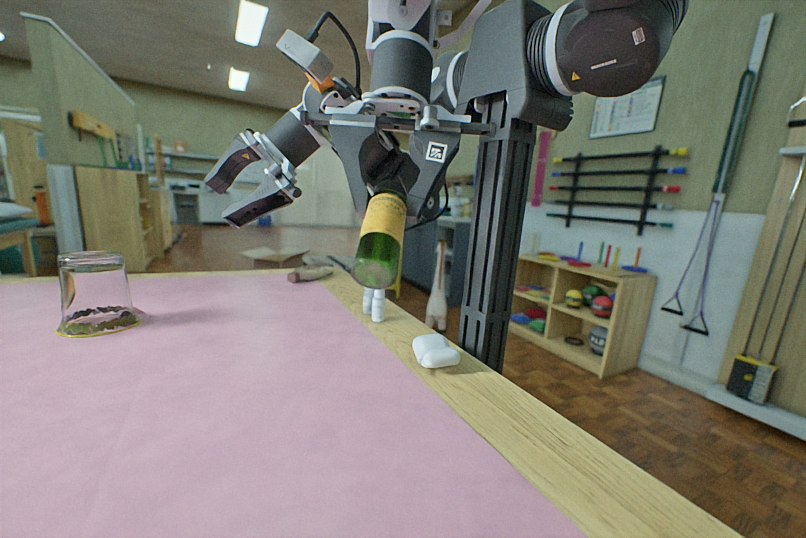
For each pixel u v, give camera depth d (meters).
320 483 0.245
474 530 0.219
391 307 0.658
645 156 2.103
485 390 0.389
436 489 0.248
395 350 0.473
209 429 0.291
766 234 1.667
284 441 0.284
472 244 0.569
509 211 0.529
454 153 0.318
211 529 0.207
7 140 3.395
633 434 1.545
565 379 2.004
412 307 3.125
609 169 2.362
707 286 1.911
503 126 0.509
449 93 0.569
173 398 0.329
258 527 0.210
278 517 0.218
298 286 0.750
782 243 1.621
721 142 1.835
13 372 0.351
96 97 3.953
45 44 2.874
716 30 1.831
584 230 2.536
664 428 1.607
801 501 1.238
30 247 2.544
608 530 0.228
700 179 1.922
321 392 0.358
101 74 4.181
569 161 2.554
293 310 0.597
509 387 0.399
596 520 0.234
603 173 2.327
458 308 3.202
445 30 3.913
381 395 0.361
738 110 1.751
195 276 0.766
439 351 0.413
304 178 9.400
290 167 0.427
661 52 0.351
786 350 1.627
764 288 1.631
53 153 3.041
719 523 0.240
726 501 1.212
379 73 0.292
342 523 0.217
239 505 0.223
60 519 0.206
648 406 1.785
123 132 4.993
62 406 0.306
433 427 0.316
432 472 0.263
